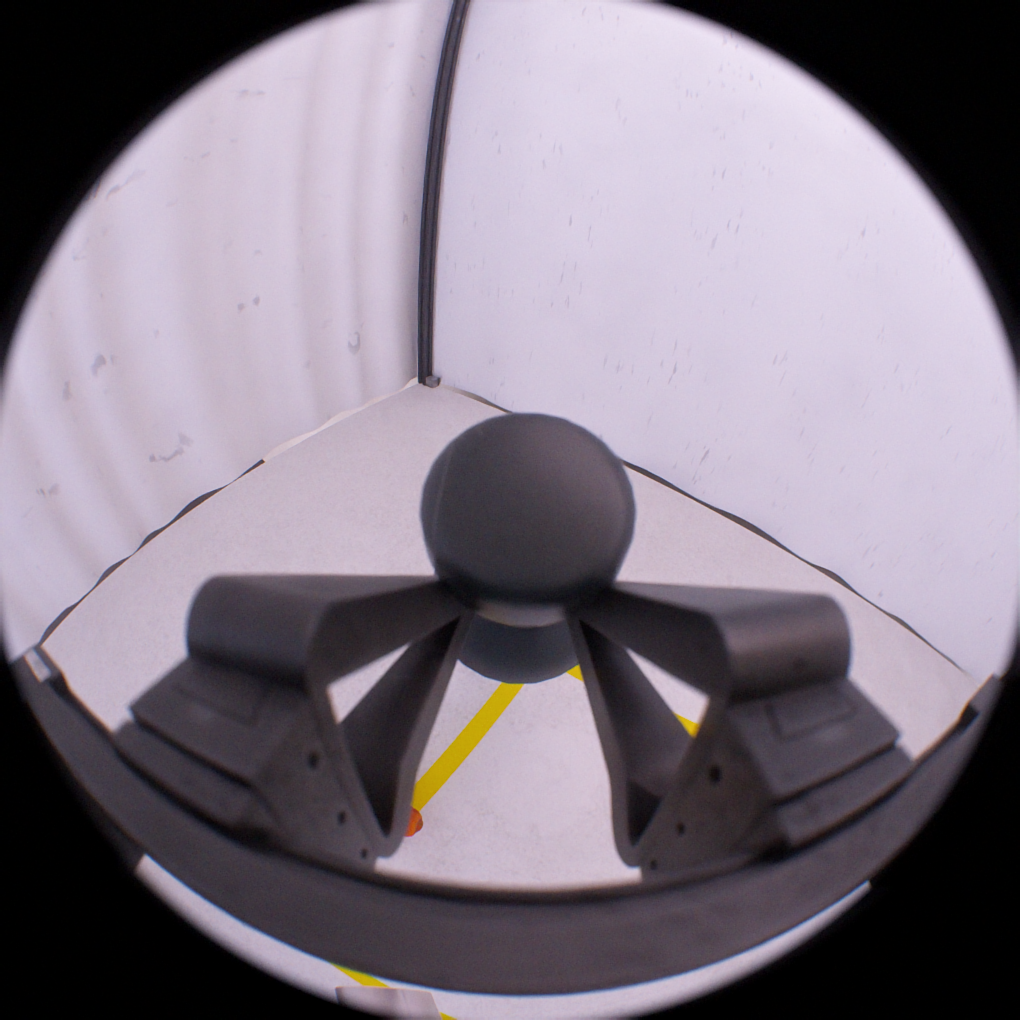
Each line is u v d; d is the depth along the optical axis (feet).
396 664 0.245
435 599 0.231
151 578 0.983
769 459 1.393
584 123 0.965
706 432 1.496
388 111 0.975
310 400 1.656
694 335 1.313
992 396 0.450
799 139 0.535
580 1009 0.221
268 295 1.197
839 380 1.024
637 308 1.392
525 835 0.664
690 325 1.299
